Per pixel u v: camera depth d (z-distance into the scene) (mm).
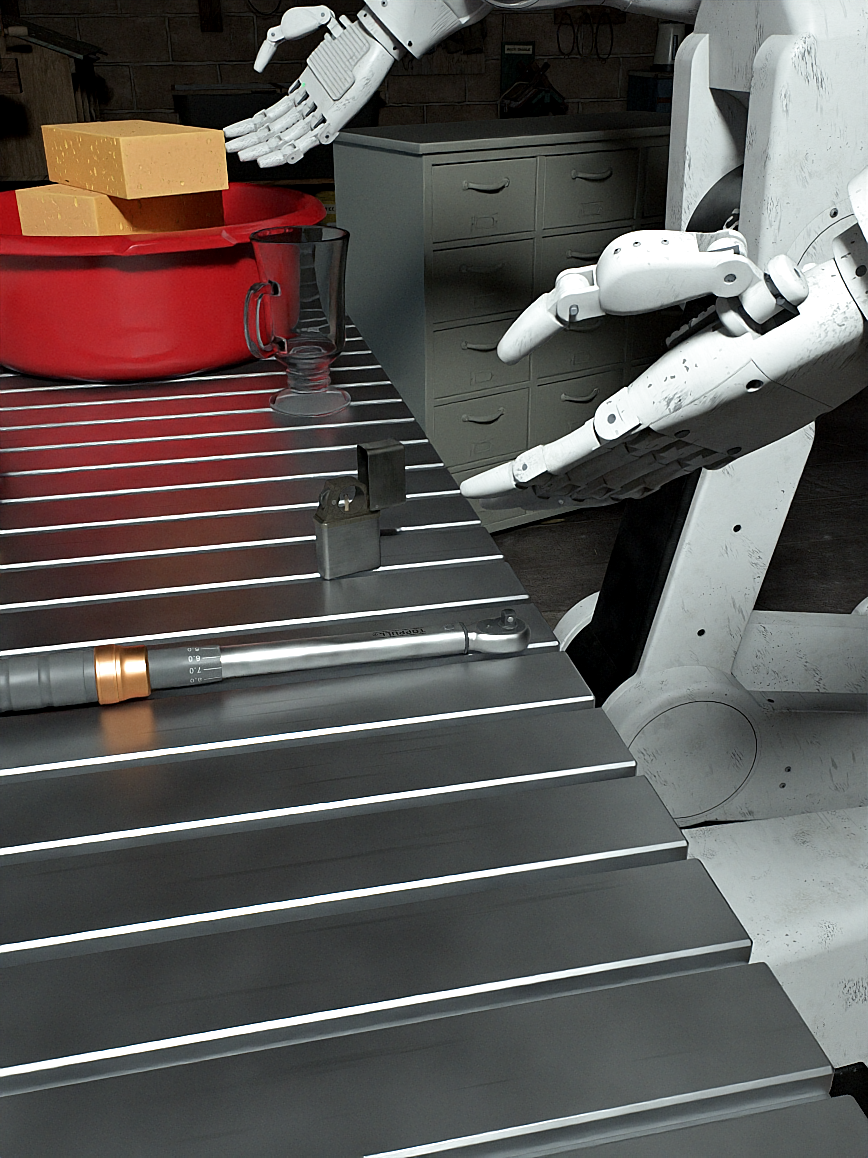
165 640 613
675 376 402
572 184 2216
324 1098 347
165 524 748
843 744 1015
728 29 839
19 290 986
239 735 525
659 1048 363
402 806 486
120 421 950
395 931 410
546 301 392
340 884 433
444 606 641
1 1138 336
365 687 561
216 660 549
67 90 3369
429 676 570
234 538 726
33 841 458
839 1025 930
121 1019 376
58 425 940
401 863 444
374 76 1029
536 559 2395
